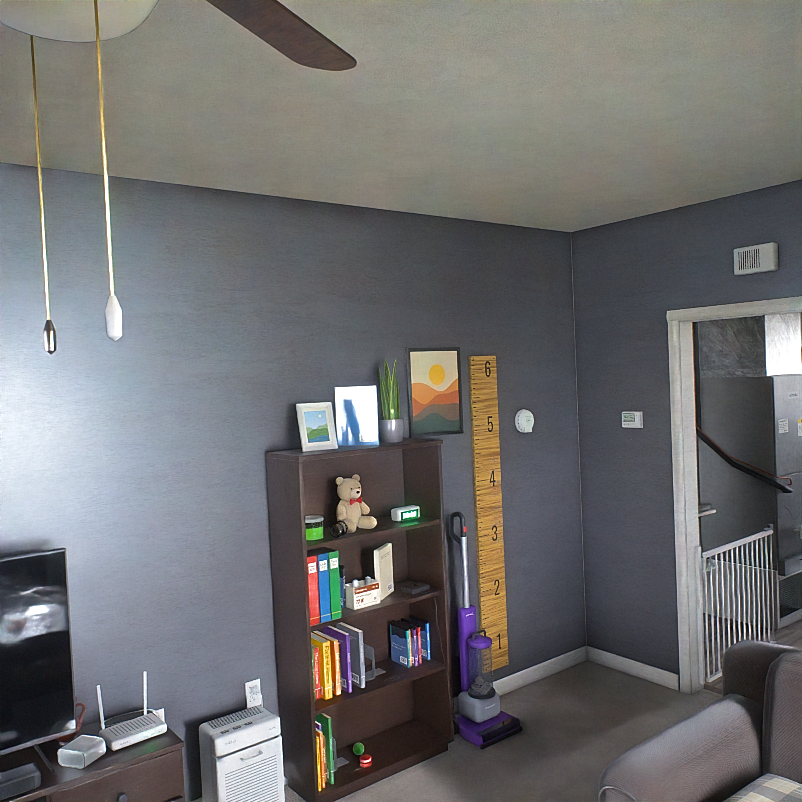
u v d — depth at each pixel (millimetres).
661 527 4191
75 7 825
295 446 3416
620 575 4429
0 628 2464
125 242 2955
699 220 3909
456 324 4013
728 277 3802
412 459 3700
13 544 2711
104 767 2480
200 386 3142
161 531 3040
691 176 3348
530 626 4357
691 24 1846
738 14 1804
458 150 2799
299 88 2137
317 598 3166
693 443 4109
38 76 1975
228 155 2732
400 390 3783
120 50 1846
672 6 1749
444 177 3173
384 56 1950
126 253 2958
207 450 3160
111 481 2921
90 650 2872
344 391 3459
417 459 3668
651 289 4158
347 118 2401
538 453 4402
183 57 1901
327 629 3433
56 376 2800
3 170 2694
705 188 3591
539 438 4407
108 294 2916
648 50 1987
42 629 2541
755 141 2858
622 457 4372
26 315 2739
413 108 2338
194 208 3128
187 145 2597
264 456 3321
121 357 2945
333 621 3202
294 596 3172
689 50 1999
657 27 1854
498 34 1853
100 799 2458
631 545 4356
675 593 4144
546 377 4446
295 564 3149
